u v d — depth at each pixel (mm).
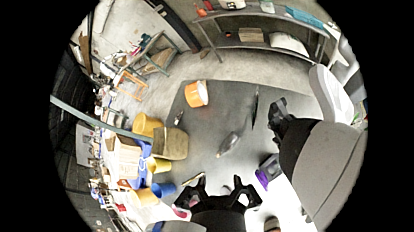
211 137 417
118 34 1104
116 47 1635
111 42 1307
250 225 227
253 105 384
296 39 572
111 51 1778
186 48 1892
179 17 1031
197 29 1313
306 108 281
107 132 1482
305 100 289
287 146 79
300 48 600
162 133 342
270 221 181
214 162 383
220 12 643
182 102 529
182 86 565
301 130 67
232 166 353
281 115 121
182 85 567
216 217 77
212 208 114
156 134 355
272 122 172
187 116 491
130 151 1209
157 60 1799
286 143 83
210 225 65
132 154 1242
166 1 603
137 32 1275
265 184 196
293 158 62
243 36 942
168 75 1879
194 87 388
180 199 133
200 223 70
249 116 380
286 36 631
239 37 1079
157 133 353
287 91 335
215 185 353
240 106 404
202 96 472
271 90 367
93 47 1027
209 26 1204
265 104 365
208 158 397
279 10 370
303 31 466
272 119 156
